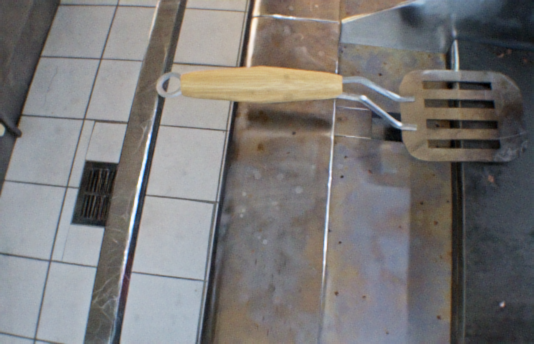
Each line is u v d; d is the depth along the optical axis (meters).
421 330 0.440
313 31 0.513
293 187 0.455
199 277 1.341
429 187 0.486
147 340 1.285
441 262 0.460
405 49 0.541
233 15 1.632
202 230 1.386
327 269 0.460
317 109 0.482
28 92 1.547
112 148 1.473
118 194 0.428
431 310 0.445
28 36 1.503
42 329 1.293
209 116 1.505
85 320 1.303
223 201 0.458
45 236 1.383
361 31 0.523
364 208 0.479
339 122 0.511
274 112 0.481
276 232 0.441
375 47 0.542
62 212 1.407
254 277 0.428
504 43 0.505
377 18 0.500
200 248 1.369
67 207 1.412
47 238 1.381
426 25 0.499
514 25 0.476
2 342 1.279
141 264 1.354
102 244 0.413
